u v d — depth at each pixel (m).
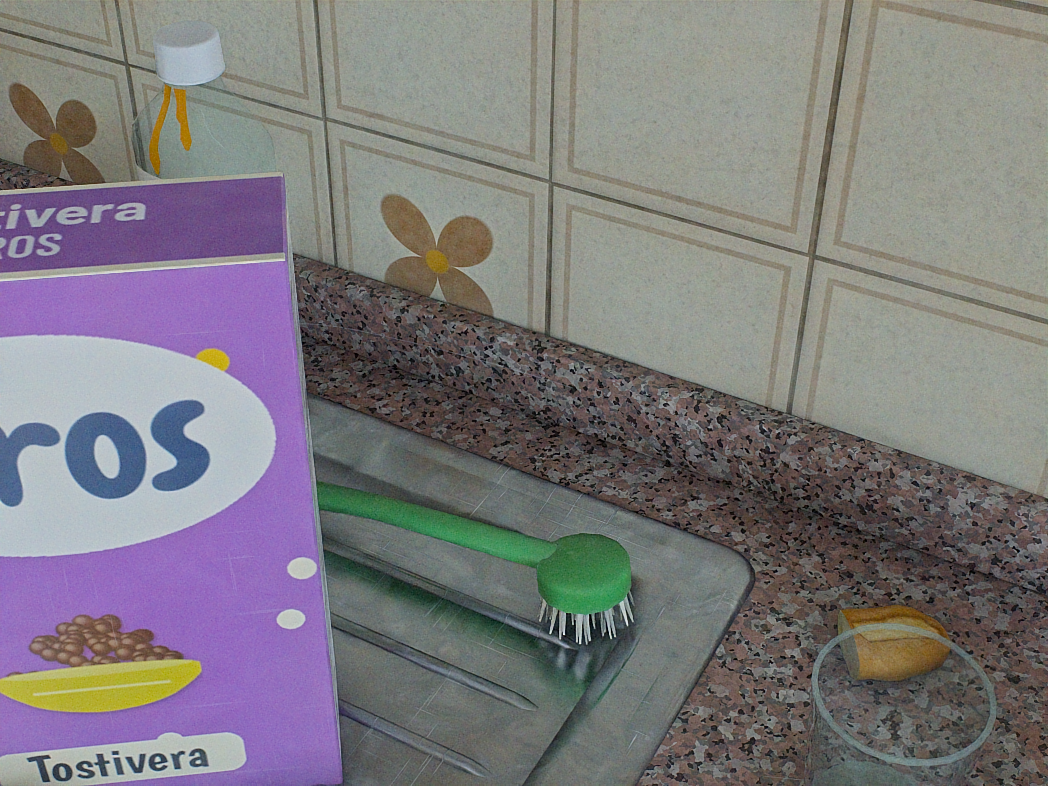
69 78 0.943
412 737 0.686
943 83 0.657
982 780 0.667
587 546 0.732
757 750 0.680
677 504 0.815
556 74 0.757
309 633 0.604
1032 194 0.665
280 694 0.624
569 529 0.794
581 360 0.836
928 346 0.736
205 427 0.531
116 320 0.497
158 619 0.586
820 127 0.699
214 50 0.734
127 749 0.632
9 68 0.967
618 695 0.702
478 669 0.723
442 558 0.785
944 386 0.744
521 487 0.820
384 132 0.836
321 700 0.630
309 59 0.834
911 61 0.658
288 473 0.550
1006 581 0.768
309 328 0.930
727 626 0.740
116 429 0.525
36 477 0.534
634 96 0.741
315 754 0.651
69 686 0.603
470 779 0.671
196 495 0.550
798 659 0.725
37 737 0.619
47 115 0.974
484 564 0.781
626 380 0.823
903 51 0.658
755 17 0.684
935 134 0.672
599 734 0.684
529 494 0.816
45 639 0.584
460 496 0.814
